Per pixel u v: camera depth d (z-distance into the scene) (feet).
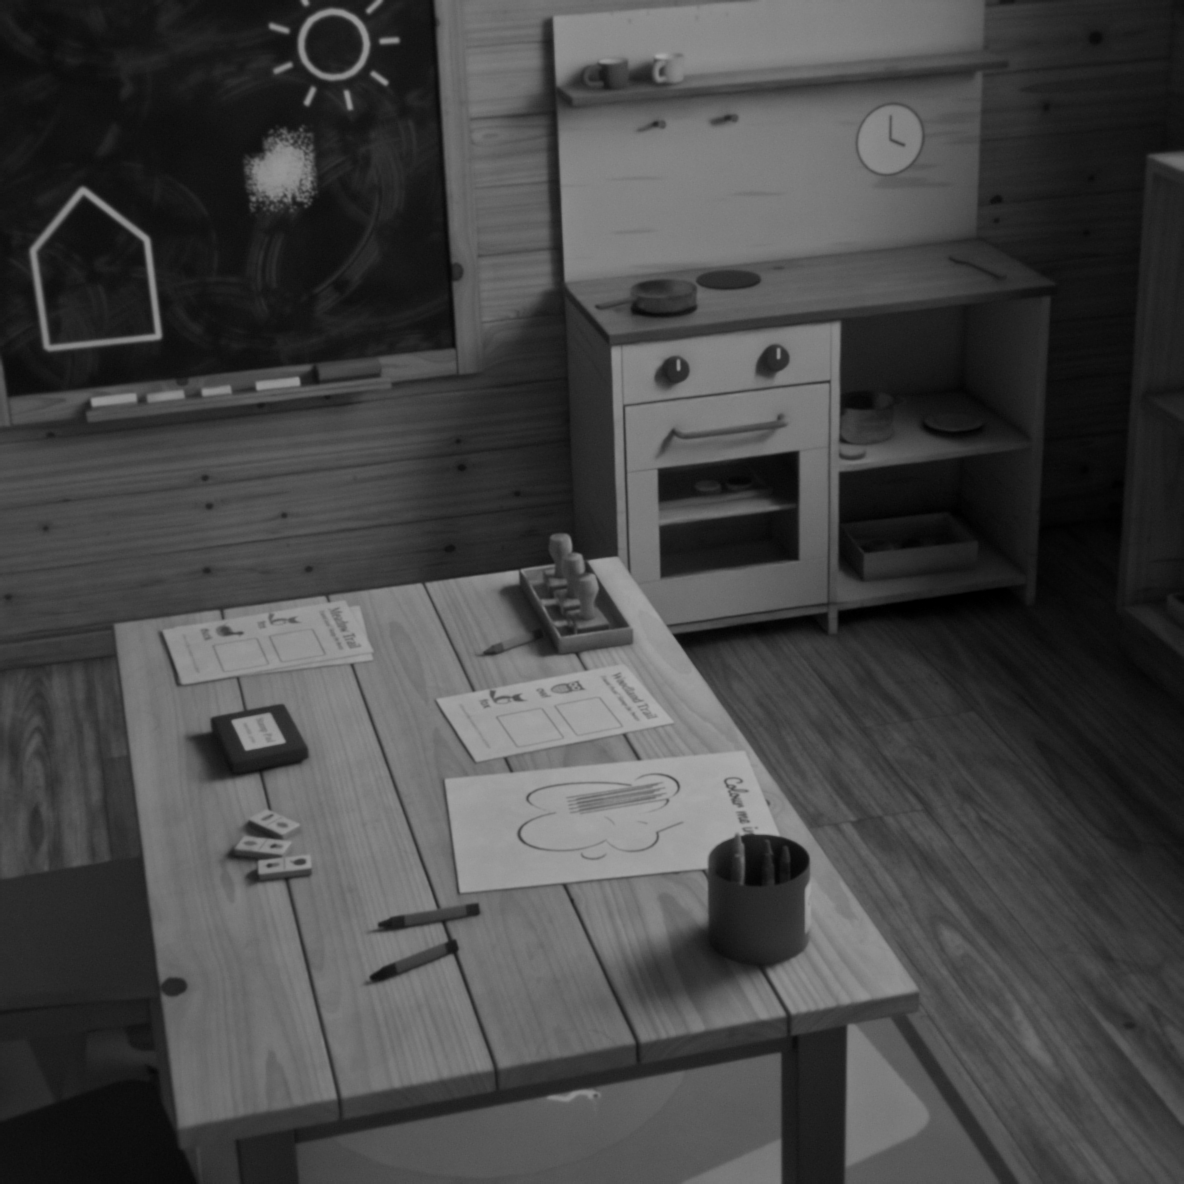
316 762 7.033
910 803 9.957
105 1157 6.346
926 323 12.135
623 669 7.570
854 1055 8.195
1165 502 10.964
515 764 6.974
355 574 11.919
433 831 6.600
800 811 9.925
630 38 11.081
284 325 11.225
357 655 7.749
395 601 8.186
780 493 11.531
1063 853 9.509
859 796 10.033
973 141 11.780
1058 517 12.893
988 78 11.731
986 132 11.850
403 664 7.681
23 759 10.656
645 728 7.159
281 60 10.700
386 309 11.330
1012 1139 7.737
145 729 7.288
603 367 10.890
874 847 9.611
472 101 11.067
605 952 5.964
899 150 11.690
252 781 6.929
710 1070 8.141
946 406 12.082
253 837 6.550
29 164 10.588
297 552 11.782
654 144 11.331
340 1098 5.415
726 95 11.327
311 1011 5.754
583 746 7.070
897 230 11.870
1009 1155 7.632
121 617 11.670
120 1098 6.601
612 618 7.943
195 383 11.198
